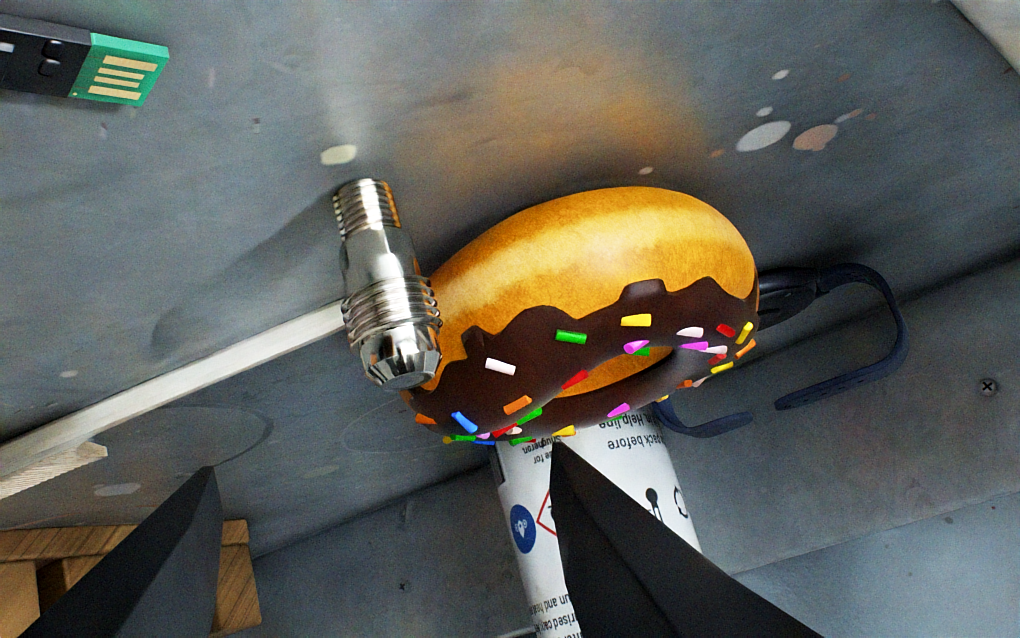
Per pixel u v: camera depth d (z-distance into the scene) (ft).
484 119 0.578
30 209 0.540
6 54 0.399
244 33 0.450
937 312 1.263
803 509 1.318
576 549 0.408
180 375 0.816
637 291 0.640
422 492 1.678
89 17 0.414
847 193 0.861
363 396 1.054
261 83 0.488
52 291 0.637
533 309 0.642
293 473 1.306
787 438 1.345
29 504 1.104
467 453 1.474
